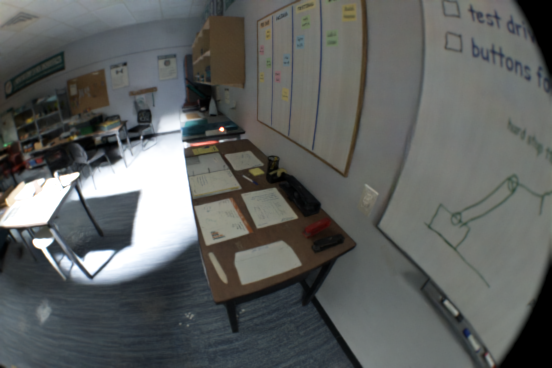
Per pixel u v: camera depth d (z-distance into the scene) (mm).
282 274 615
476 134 194
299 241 750
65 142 2287
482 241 167
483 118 163
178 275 1325
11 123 2470
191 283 1269
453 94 238
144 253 1489
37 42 1566
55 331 578
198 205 981
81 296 960
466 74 178
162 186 2479
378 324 515
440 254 307
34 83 2487
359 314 647
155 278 1275
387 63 427
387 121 496
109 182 2565
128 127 4124
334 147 769
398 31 337
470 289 161
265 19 1039
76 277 1102
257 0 1073
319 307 998
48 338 487
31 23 917
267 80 1235
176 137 4325
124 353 676
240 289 569
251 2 1165
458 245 248
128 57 3368
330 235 762
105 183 2537
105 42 2965
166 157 3326
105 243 1526
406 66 365
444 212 311
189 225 1843
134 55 3400
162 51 3593
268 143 1451
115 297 1051
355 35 494
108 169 2960
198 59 2167
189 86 2722
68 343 554
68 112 3306
